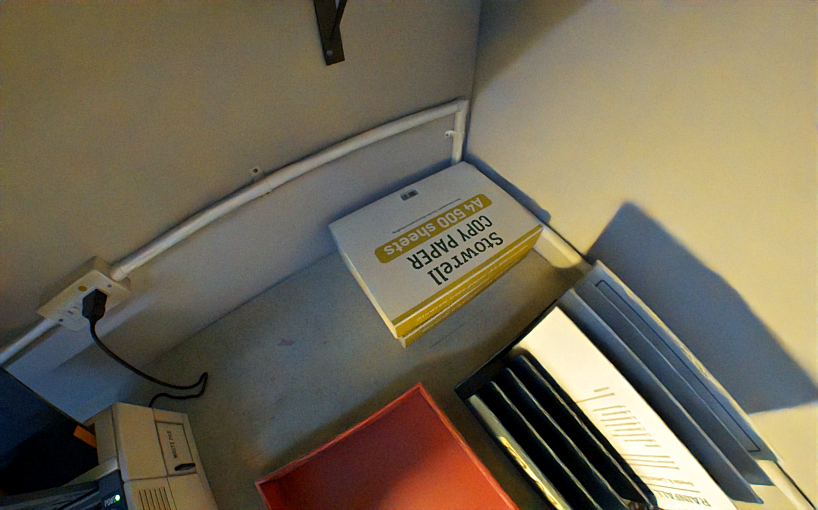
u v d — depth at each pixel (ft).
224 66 0.738
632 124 0.864
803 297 0.513
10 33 0.287
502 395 0.978
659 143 0.807
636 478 0.753
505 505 0.963
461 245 1.381
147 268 1.016
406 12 0.958
